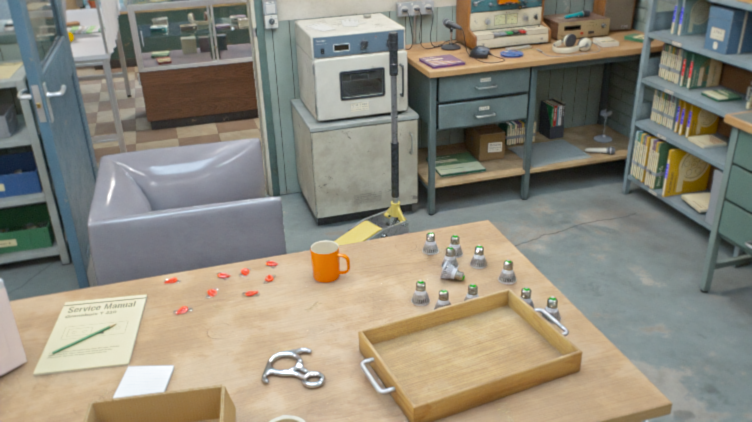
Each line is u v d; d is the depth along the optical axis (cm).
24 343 175.9
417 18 418.2
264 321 181.2
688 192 396.3
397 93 378.6
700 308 319.8
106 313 185.4
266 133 419.3
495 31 407.2
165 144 524.9
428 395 153.3
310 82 374.7
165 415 147.2
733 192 302.1
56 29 352.1
